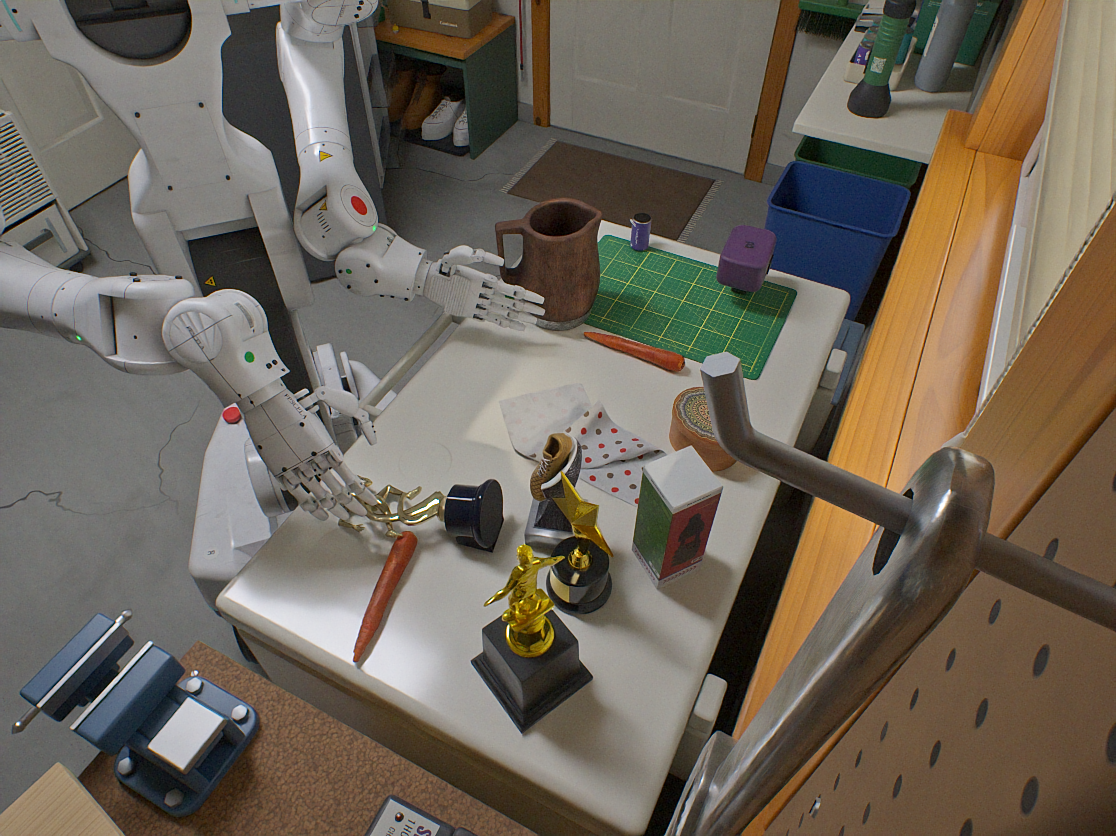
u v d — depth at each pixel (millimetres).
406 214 2919
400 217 2905
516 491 1005
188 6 868
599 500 995
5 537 1945
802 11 2522
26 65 2600
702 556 901
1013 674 147
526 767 777
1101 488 139
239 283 1148
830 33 2520
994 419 266
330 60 1142
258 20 2132
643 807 752
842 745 280
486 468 1030
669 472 801
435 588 909
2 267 869
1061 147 490
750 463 95
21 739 1612
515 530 965
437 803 706
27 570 1882
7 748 1600
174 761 661
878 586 91
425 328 2484
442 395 1120
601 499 996
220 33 883
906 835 173
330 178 1060
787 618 539
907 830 174
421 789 714
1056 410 203
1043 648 138
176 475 2080
